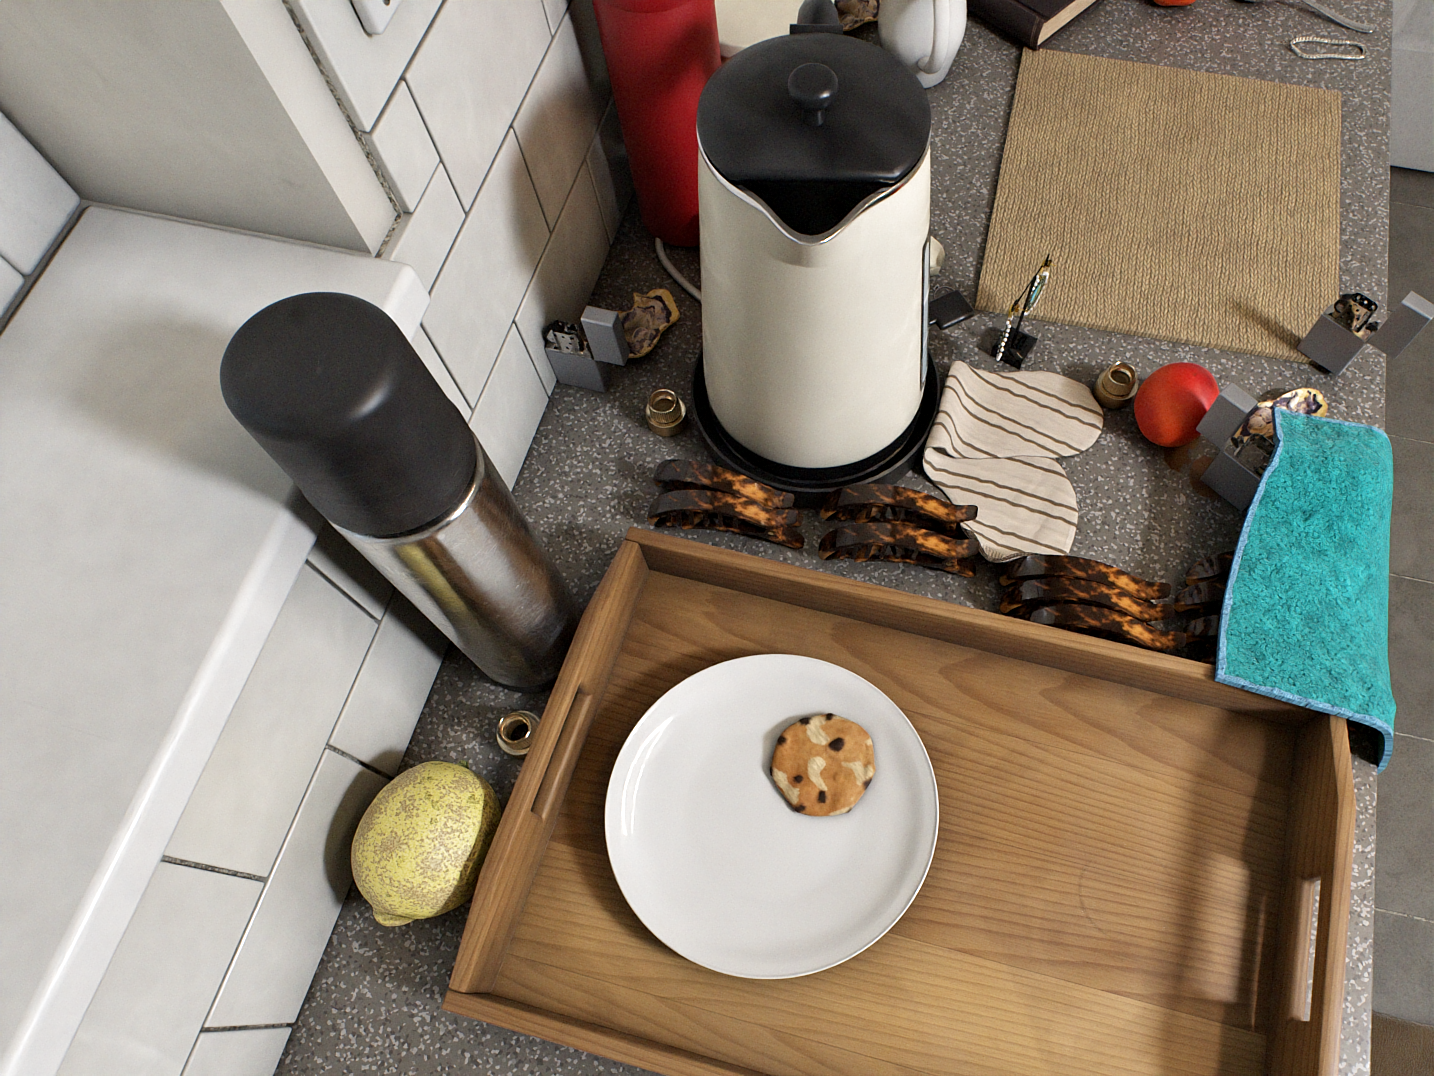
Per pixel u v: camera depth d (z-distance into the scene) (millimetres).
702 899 488
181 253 415
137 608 353
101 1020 349
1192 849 507
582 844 507
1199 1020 475
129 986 359
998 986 481
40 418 384
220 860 395
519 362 565
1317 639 515
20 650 347
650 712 513
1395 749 1487
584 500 594
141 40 336
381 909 455
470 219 477
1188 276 655
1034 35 722
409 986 489
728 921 483
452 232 464
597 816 512
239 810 400
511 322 544
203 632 350
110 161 401
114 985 351
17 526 366
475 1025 482
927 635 548
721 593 561
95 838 322
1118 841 508
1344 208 684
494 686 549
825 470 567
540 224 553
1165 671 508
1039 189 684
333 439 305
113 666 345
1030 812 514
